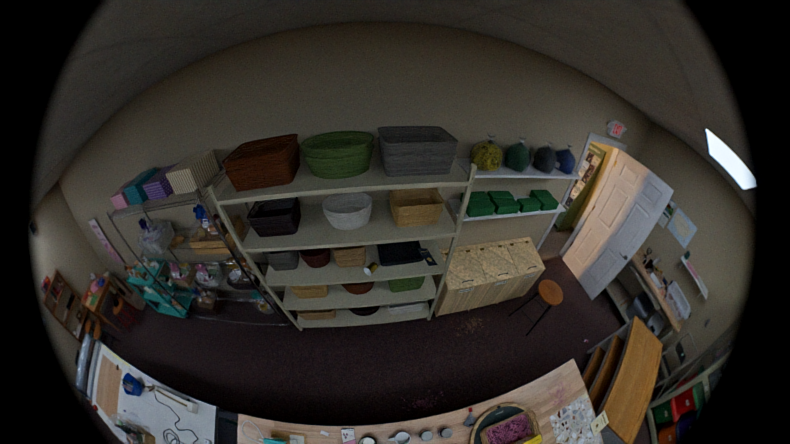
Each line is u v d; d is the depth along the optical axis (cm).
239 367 163.6
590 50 51.9
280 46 89.2
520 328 211.0
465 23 80.2
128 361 97.5
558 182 183.9
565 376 93.9
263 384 155.6
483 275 198.7
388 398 160.3
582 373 147.2
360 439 73.0
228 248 121.0
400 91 119.5
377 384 171.5
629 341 94.2
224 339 184.9
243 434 65.2
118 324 128.8
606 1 13.6
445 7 59.7
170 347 150.7
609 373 99.5
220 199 99.4
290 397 150.9
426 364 188.1
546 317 217.1
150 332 152.3
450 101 126.6
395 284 187.4
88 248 114.0
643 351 79.6
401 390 166.9
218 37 55.1
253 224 124.0
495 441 66.7
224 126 110.9
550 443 58.9
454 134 142.4
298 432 76.3
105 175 86.5
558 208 173.0
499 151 132.6
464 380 171.6
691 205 87.4
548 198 171.4
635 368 72.2
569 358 167.5
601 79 97.9
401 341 208.8
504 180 173.9
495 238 223.4
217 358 164.0
